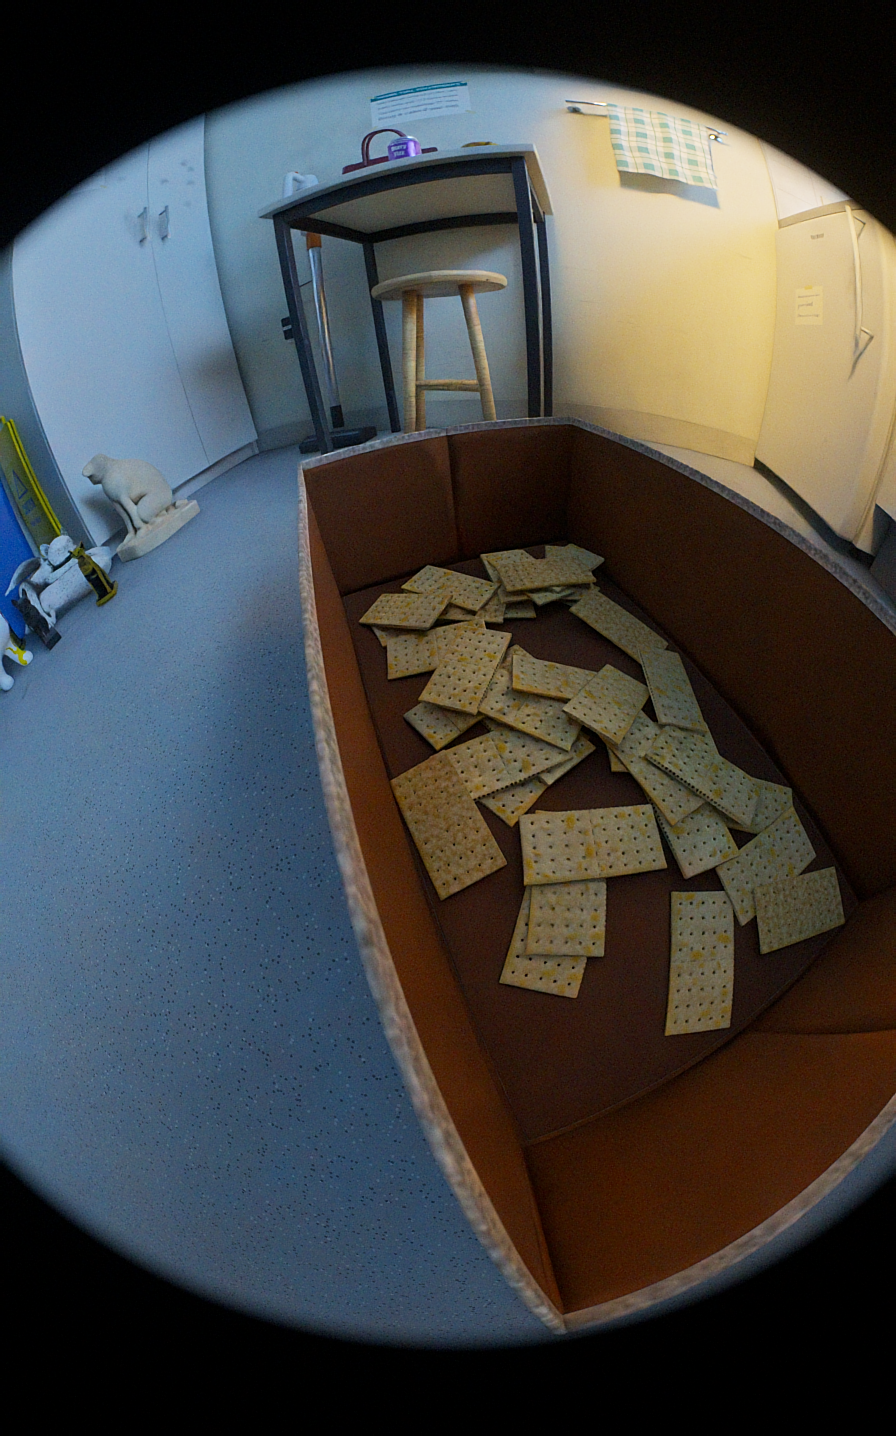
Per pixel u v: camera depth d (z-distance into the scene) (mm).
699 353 643
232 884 254
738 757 280
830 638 188
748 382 642
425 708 338
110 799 306
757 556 231
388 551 442
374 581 465
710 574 288
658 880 231
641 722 301
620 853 237
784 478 649
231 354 869
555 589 387
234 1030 182
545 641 382
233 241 489
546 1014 187
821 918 177
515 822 268
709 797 241
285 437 1178
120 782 319
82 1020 157
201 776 318
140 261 307
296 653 410
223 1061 165
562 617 403
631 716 291
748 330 512
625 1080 149
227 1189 86
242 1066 165
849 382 286
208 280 578
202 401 864
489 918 230
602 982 195
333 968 216
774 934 179
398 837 218
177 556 661
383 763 305
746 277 372
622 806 269
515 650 360
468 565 480
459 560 486
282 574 527
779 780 260
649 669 329
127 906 236
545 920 217
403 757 313
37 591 558
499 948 217
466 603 391
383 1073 170
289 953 222
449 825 264
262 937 229
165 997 190
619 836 244
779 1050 100
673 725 291
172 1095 136
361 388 1000
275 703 366
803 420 497
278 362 932
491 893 240
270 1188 97
